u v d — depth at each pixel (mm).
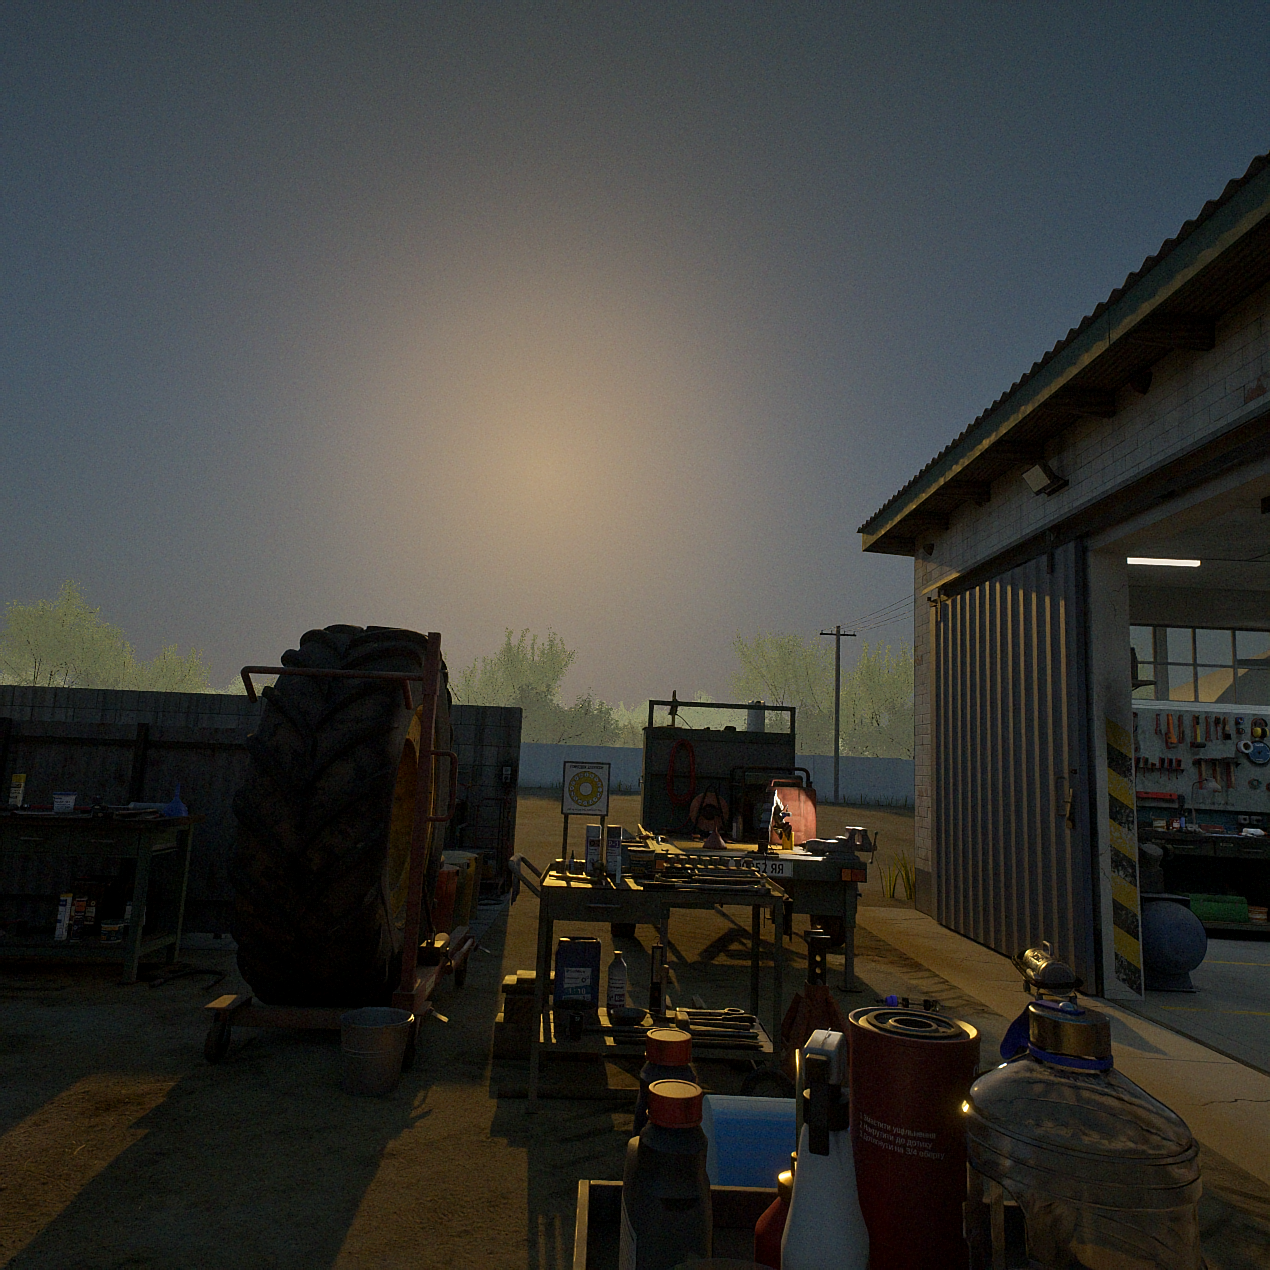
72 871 6004
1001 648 7109
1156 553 8056
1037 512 6865
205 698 9270
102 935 5084
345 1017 3628
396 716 4082
